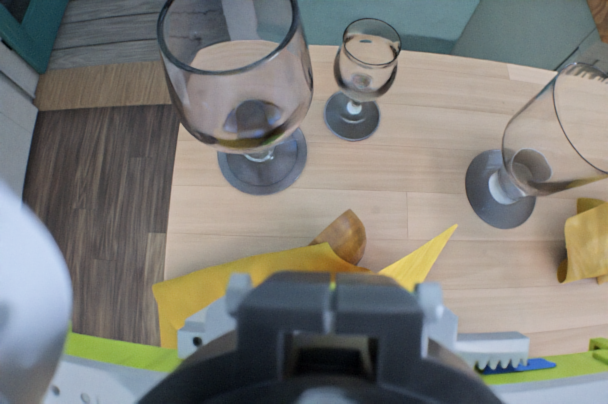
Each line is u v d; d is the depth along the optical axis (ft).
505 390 0.252
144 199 4.108
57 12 4.490
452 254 1.053
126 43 4.561
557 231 1.069
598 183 1.106
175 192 1.084
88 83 4.412
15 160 3.916
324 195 1.086
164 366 0.298
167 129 4.288
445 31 2.979
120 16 4.689
